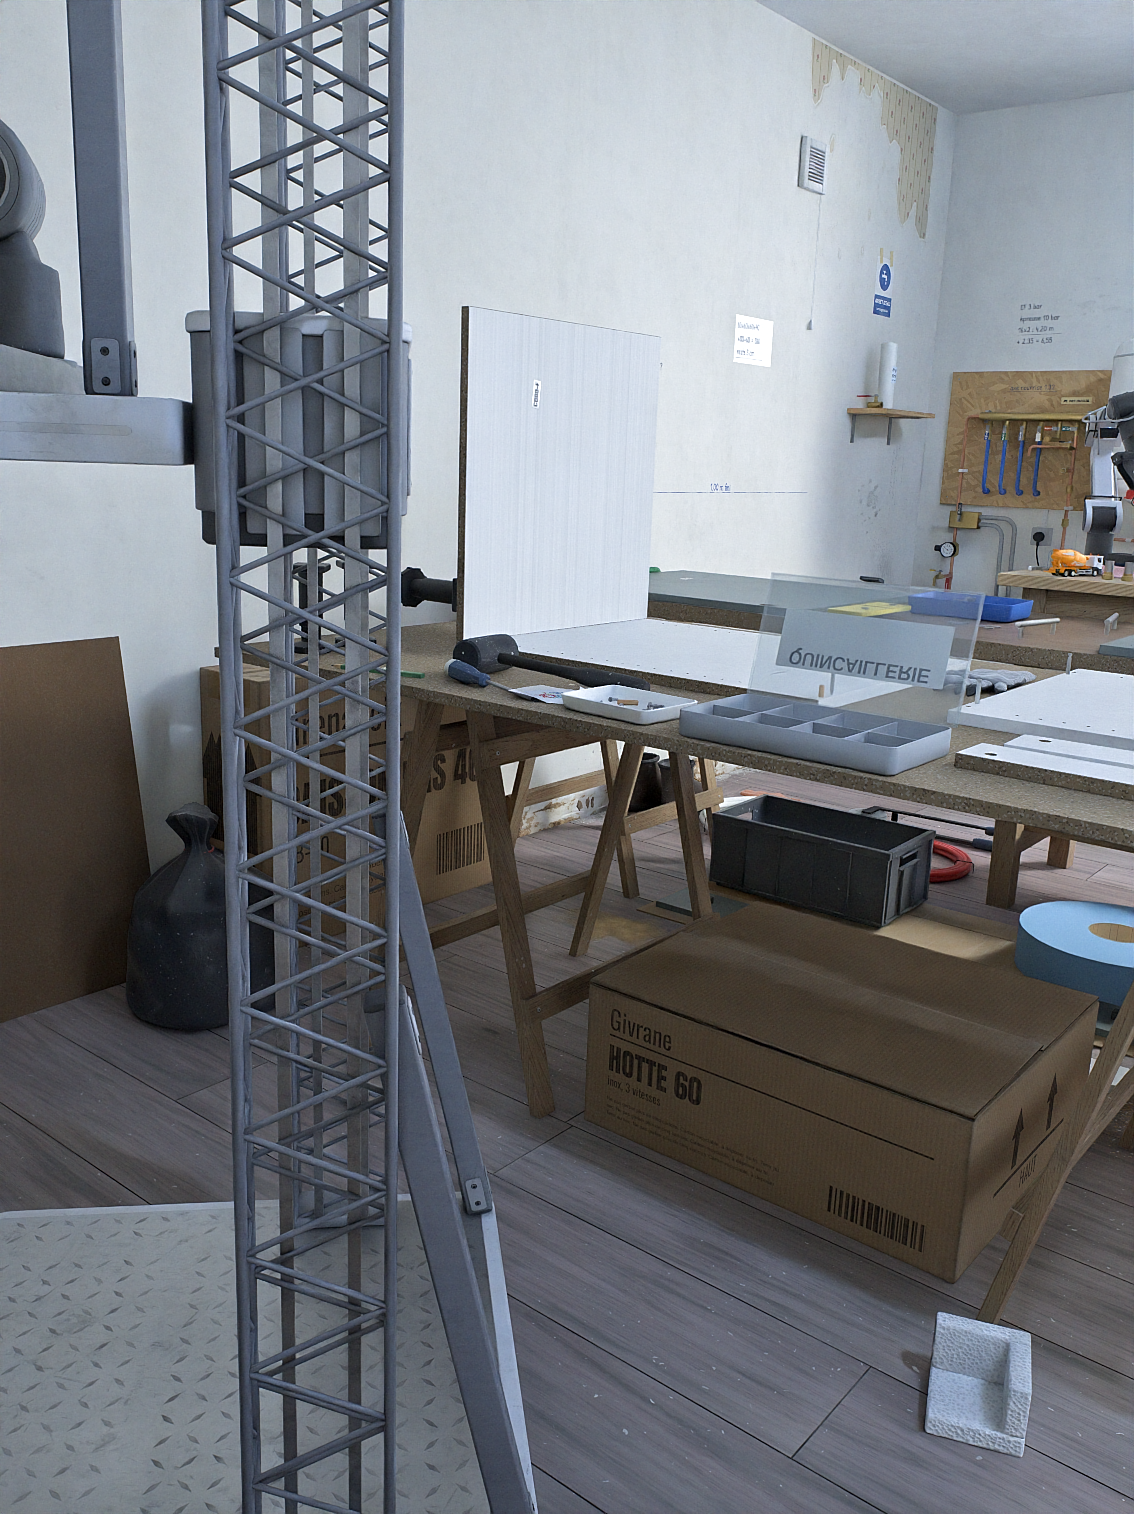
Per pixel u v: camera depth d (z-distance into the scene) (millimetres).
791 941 2304
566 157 3417
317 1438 1211
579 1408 1512
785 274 4358
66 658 2539
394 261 811
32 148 2322
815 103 4316
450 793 3162
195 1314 1377
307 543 847
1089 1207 1964
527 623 2370
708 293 4029
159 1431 1213
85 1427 1215
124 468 2574
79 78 1001
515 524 2297
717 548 4327
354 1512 1033
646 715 1675
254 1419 1055
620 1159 2051
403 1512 1131
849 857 3101
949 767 1512
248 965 966
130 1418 1228
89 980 2588
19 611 2456
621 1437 1469
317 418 891
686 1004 2019
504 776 3666
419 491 3214
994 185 5094
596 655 2148
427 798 3102
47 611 2500
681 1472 1422
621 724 1688
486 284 3269
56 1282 1421
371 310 2994
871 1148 1813
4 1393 1254
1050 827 1326
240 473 893
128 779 2649
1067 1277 1791
